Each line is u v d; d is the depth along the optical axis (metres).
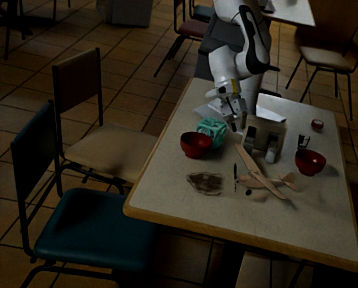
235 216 1.738
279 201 1.875
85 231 1.985
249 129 2.153
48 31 4.996
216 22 3.584
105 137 2.611
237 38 3.540
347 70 4.543
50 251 1.865
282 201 1.879
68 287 2.334
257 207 1.811
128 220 2.089
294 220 1.793
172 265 2.575
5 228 2.576
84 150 2.465
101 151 2.491
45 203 2.790
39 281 2.334
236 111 1.878
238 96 1.910
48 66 4.303
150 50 5.156
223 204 1.783
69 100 2.449
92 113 3.758
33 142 1.864
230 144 2.172
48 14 5.417
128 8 5.578
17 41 4.620
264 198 1.870
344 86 5.468
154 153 1.979
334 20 6.835
